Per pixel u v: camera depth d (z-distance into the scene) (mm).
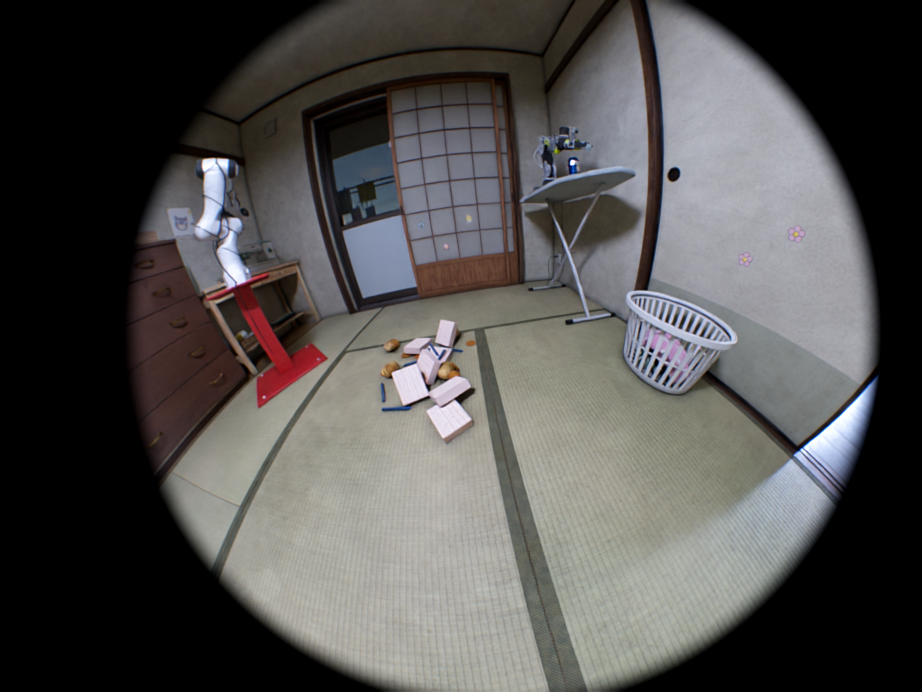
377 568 180
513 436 480
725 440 307
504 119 1049
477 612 134
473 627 110
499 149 1156
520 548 239
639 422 452
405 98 782
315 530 206
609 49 328
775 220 201
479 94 878
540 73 831
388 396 631
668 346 454
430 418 526
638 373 602
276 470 299
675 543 170
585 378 648
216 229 288
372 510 288
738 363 405
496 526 281
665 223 621
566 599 144
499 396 616
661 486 284
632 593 123
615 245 955
